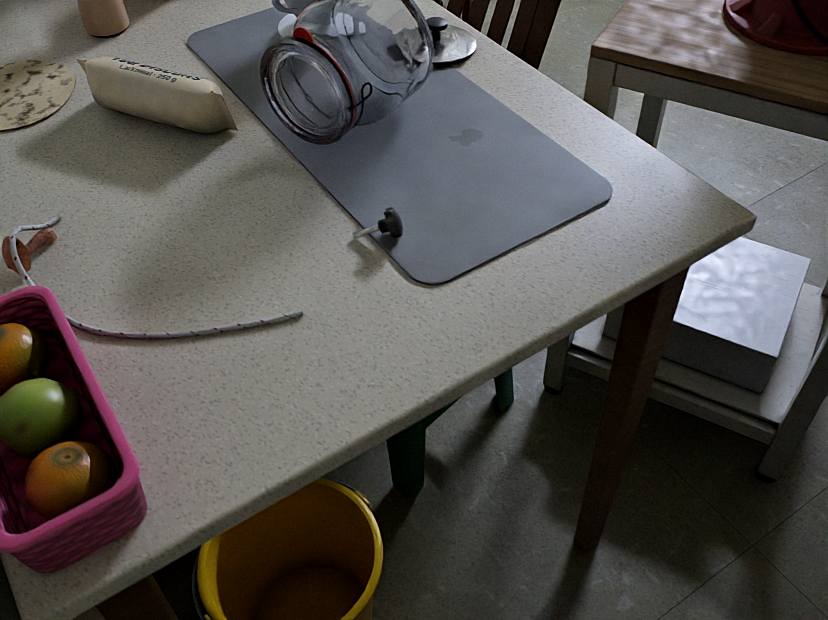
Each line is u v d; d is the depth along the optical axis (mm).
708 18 1092
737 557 1358
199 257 799
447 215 828
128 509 570
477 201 842
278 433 653
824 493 1435
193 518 603
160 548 587
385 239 805
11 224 841
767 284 1444
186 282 775
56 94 1005
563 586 1331
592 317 748
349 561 1304
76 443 590
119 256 803
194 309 750
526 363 1656
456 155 898
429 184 864
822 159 2096
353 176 877
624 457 1166
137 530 597
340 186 865
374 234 811
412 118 950
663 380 1435
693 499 1434
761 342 1352
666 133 2192
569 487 1457
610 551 1371
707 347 1391
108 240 819
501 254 789
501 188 856
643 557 1362
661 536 1387
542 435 1534
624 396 1039
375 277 773
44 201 865
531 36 1513
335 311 744
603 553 1369
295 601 1313
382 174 878
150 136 943
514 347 709
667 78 1031
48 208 857
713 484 1453
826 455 1489
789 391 1406
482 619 1297
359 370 695
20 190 879
